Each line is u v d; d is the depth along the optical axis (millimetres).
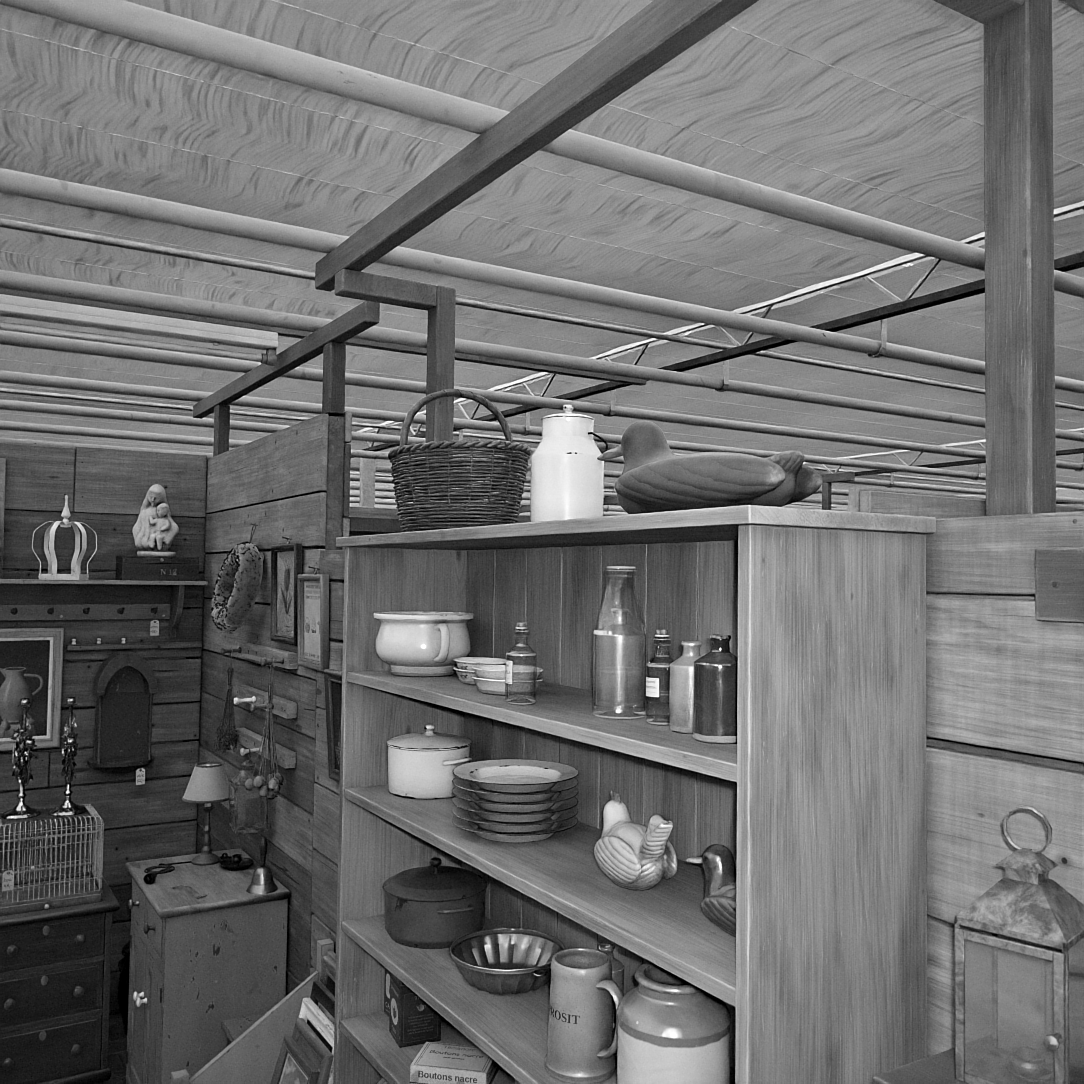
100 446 6793
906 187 2799
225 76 2234
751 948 1077
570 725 1389
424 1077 1807
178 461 4410
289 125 2451
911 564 1229
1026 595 1226
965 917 1003
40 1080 3463
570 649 1894
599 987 1438
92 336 3323
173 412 6864
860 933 1164
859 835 1168
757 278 3646
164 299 3097
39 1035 3463
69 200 2221
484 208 3005
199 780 3564
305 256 3463
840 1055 1142
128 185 2867
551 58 2127
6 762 4031
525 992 1727
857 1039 1157
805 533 1137
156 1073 3139
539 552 2000
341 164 2695
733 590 1520
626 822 1488
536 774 1817
